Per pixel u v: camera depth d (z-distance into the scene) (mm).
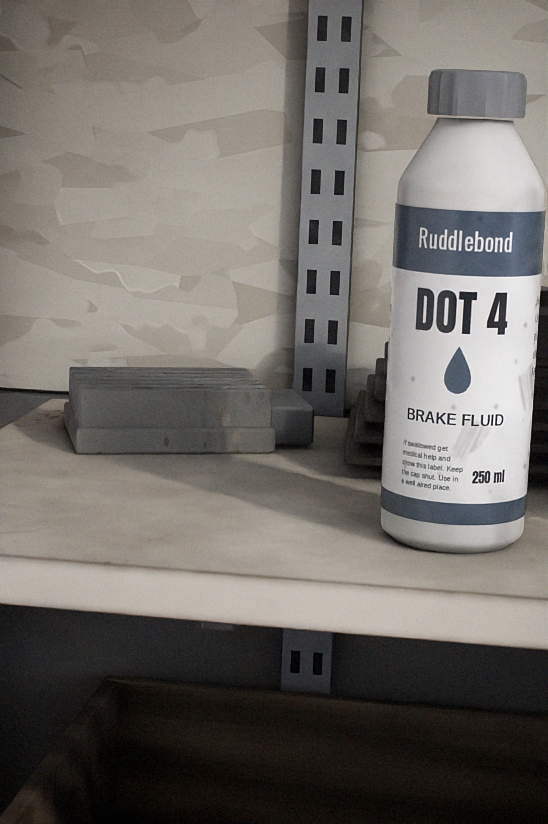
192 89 862
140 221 878
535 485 730
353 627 574
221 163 866
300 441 784
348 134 844
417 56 842
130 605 585
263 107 858
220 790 897
